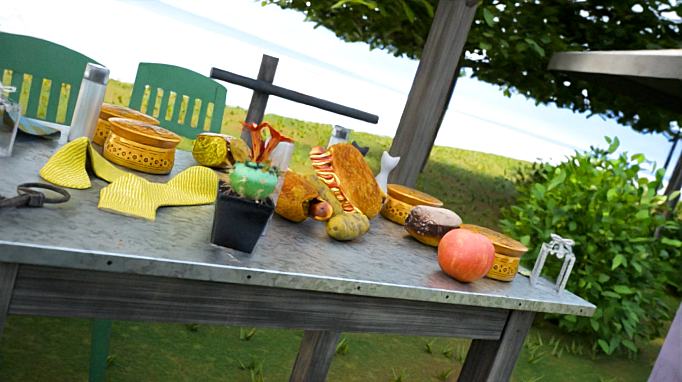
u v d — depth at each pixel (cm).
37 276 70.1
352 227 102.8
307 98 304.9
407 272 97.4
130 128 104.0
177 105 259.6
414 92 294.6
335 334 156.4
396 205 131.5
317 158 113.9
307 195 101.5
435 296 94.0
